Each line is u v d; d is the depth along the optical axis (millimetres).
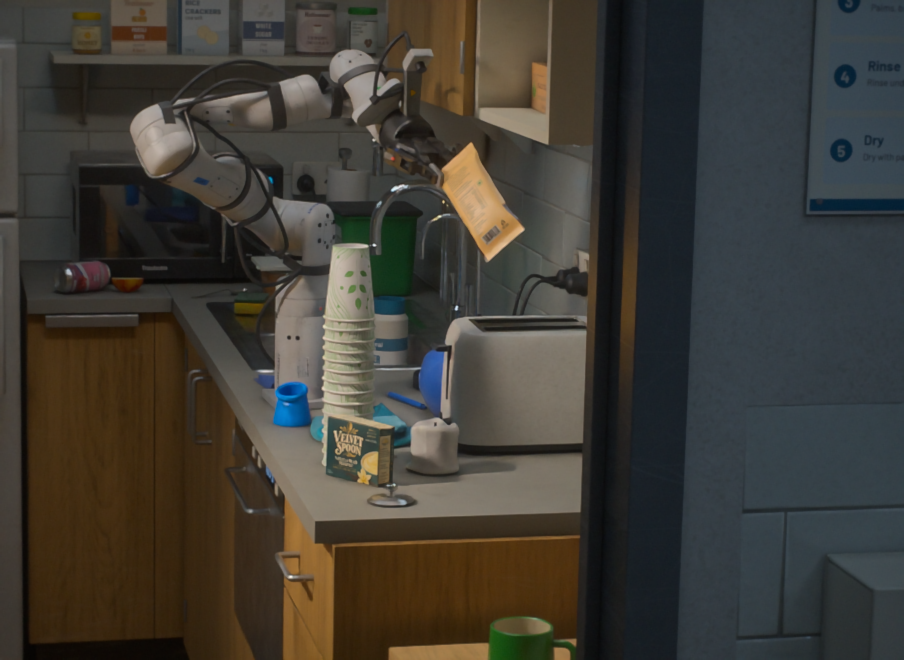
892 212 1798
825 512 1833
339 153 5458
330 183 5450
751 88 1760
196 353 4849
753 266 1784
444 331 4701
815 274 1797
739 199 1773
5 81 4897
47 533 5118
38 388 5059
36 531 5112
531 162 4416
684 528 1809
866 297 1809
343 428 3432
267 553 3835
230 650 4357
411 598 3234
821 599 1845
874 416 1828
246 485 4083
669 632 1815
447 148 3506
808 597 1842
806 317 1801
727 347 1791
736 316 1788
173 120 3539
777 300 1793
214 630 4604
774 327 1797
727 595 1827
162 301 5059
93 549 5147
